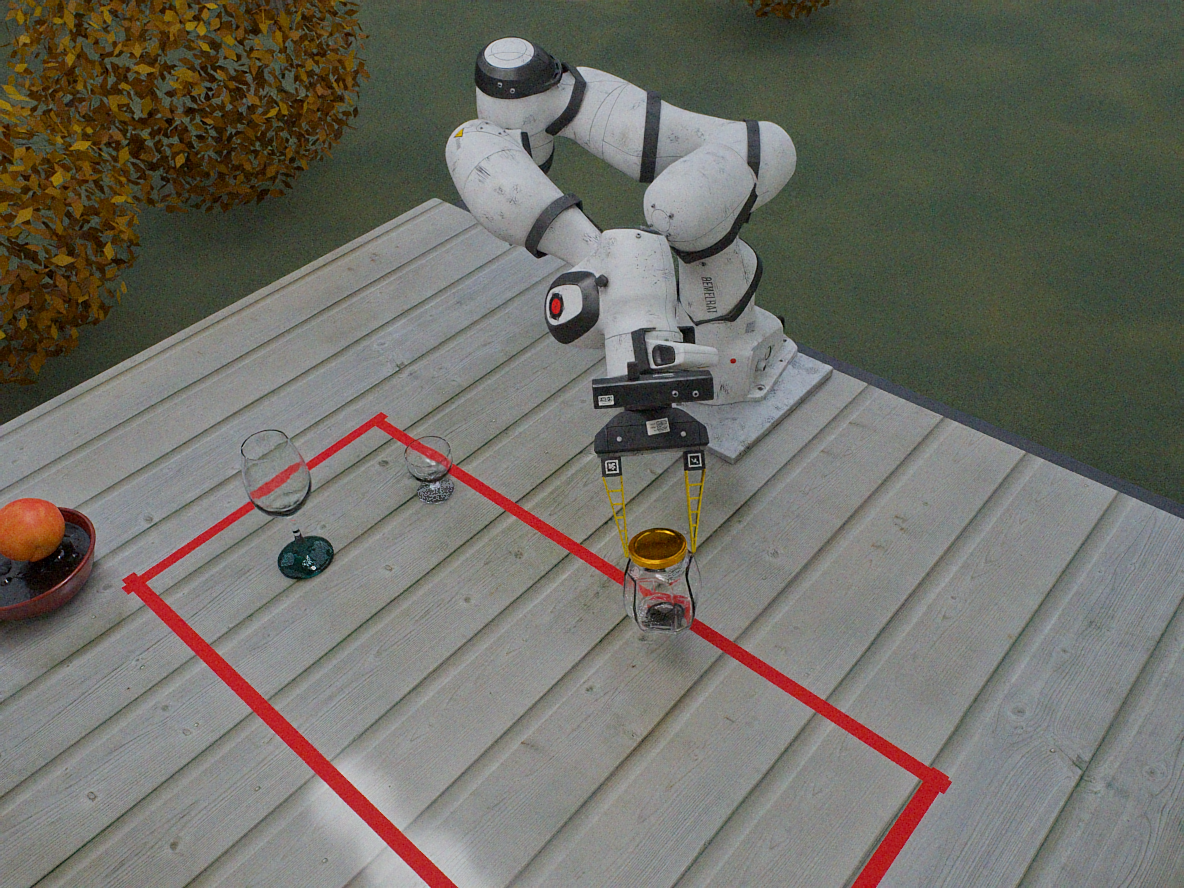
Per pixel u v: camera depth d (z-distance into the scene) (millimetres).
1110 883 952
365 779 1083
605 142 1366
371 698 1160
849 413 1486
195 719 1154
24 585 1267
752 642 1186
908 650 1164
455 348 1673
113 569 1341
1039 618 1186
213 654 1223
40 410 1616
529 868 997
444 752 1101
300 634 1238
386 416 1548
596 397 1005
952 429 1445
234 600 1286
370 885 995
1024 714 1092
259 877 1008
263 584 1304
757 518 1337
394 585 1288
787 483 1383
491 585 1278
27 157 2476
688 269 1371
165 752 1124
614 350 1116
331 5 3275
